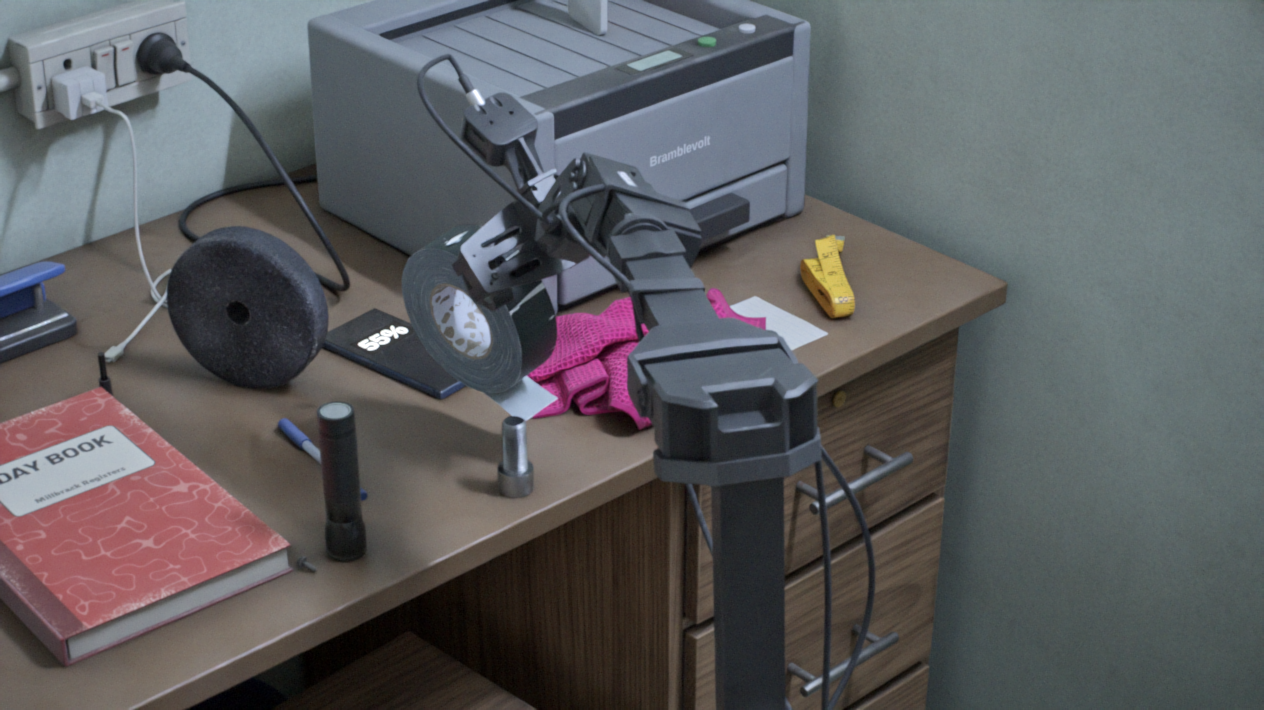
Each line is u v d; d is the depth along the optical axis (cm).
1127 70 200.9
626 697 214.7
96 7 213.9
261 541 170.7
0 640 163.4
